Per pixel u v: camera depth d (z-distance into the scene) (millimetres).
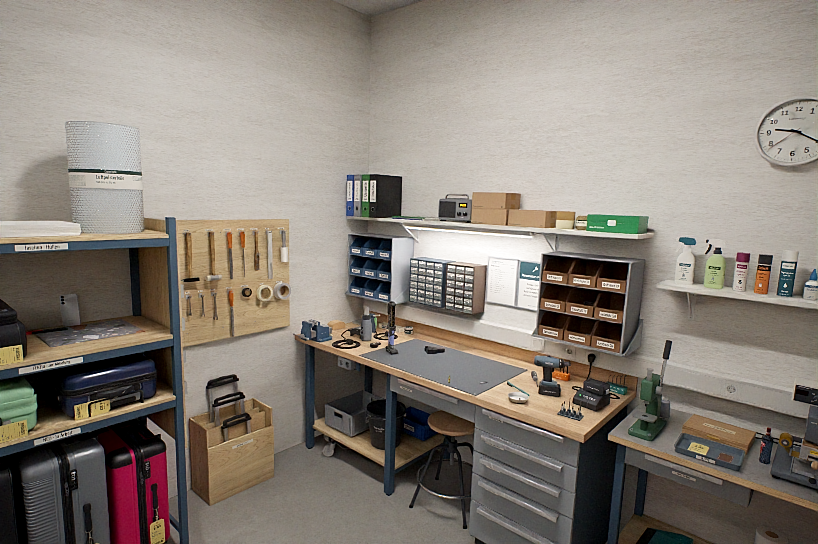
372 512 2987
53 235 2048
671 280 2538
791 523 2299
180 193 2885
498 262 3237
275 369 3546
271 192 3341
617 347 2526
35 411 2051
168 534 2569
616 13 2609
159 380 2643
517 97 3040
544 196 2981
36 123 2339
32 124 2328
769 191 2240
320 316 3800
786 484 1909
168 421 2638
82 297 2573
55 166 2416
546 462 2301
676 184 2492
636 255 2654
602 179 2738
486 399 2523
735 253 2350
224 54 2980
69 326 2480
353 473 3406
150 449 2445
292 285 3567
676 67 2444
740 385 2325
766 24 2191
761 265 2176
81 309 2576
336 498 3116
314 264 3694
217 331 3134
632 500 2791
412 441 3497
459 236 3437
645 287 2638
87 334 2351
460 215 3219
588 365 2870
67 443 2253
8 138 2269
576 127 2810
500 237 3215
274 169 3337
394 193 3694
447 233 3505
